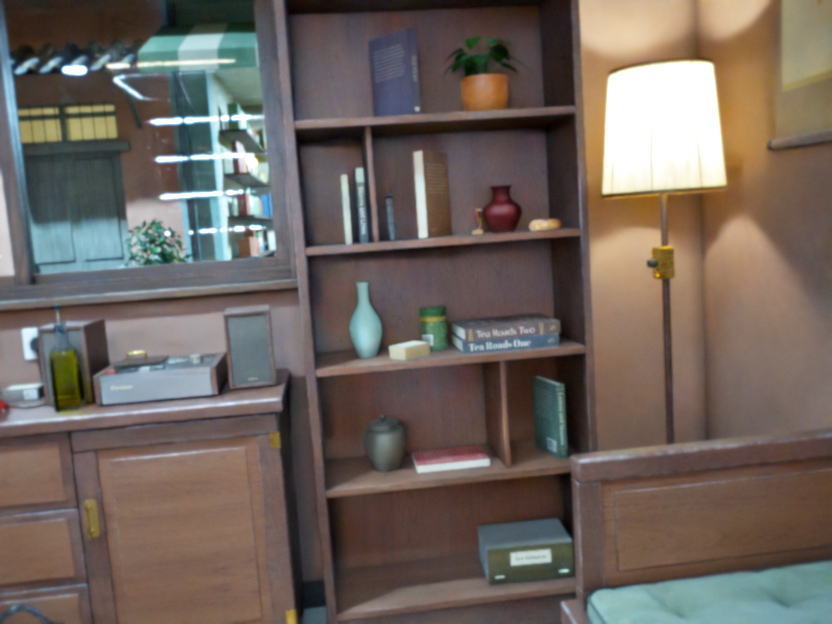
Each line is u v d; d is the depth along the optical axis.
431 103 2.284
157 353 2.289
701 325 2.476
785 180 1.975
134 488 1.924
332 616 2.123
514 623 2.203
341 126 1.985
